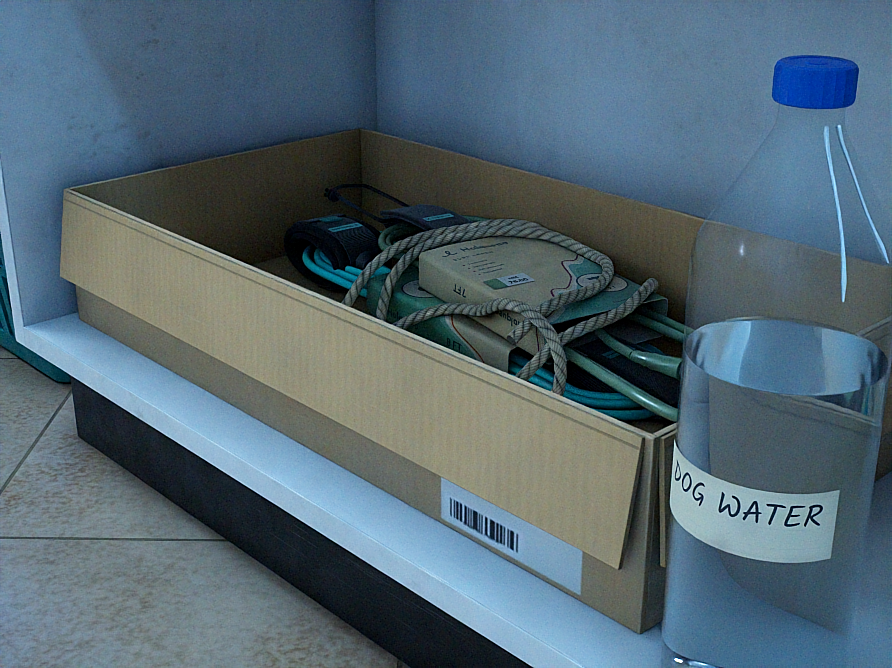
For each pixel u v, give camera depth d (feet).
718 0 2.894
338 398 2.447
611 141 3.243
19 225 3.206
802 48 2.767
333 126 3.812
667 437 1.918
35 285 3.283
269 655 2.624
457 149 3.685
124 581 2.880
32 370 3.978
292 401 2.648
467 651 2.417
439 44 3.624
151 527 3.098
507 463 2.128
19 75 3.094
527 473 2.096
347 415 2.432
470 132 3.625
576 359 2.641
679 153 3.092
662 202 3.172
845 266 1.526
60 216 3.277
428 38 3.651
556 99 3.345
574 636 2.043
